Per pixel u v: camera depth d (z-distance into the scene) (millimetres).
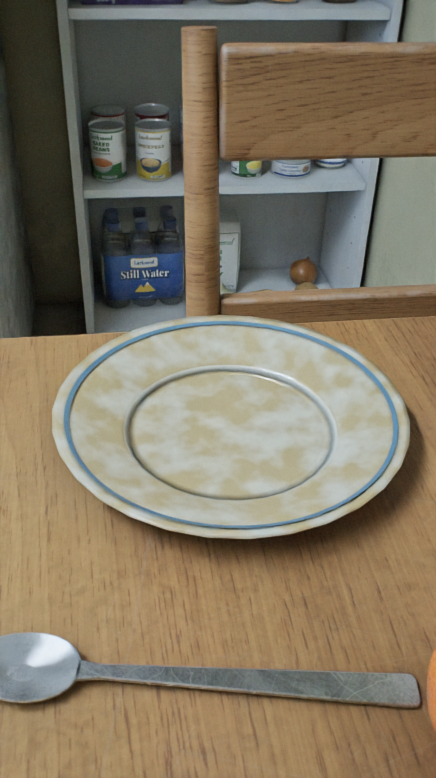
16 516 380
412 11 1415
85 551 362
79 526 375
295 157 629
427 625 333
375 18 1435
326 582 351
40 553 361
